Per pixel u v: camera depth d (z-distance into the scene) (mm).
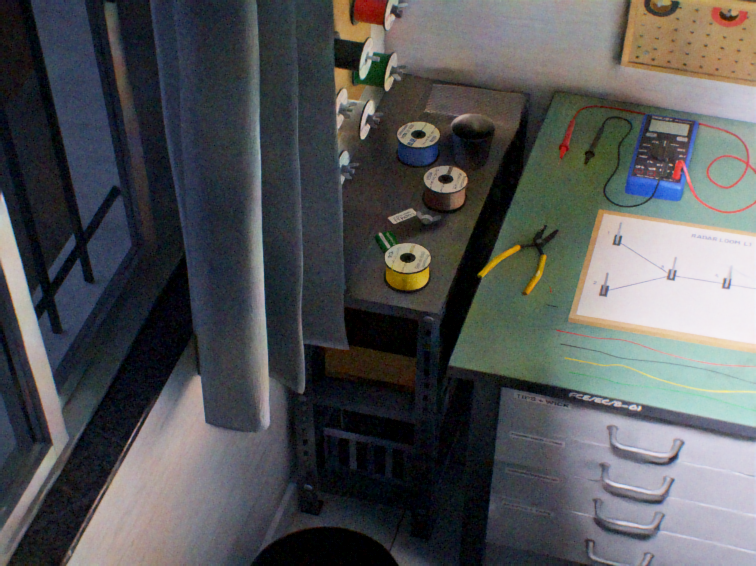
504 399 2557
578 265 2607
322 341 2353
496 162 2801
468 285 3010
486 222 3108
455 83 2945
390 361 2765
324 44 1896
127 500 2168
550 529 2825
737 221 2675
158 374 2191
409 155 2777
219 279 2001
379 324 2938
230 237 1931
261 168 1981
